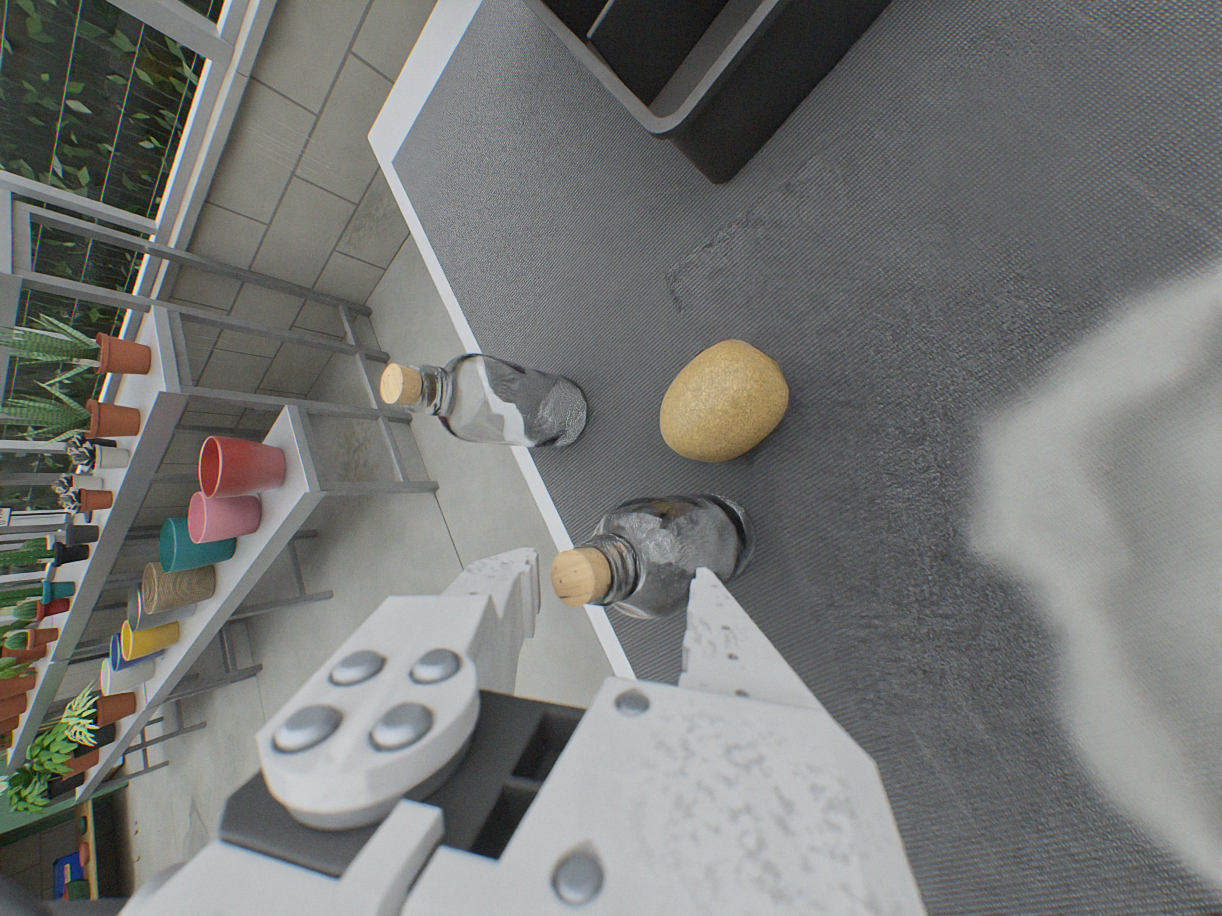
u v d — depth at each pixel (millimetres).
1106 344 140
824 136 187
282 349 1944
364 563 1874
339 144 1429
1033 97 151
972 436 157
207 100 1246
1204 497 128
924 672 162
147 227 1424
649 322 230
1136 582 135
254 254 1582
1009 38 155
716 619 91
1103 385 140
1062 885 141
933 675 161
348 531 1954
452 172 325
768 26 149
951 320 161
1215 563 127
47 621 2099
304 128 1356
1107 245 140
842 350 181
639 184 236
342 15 1196
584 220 256
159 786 3326
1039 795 145
